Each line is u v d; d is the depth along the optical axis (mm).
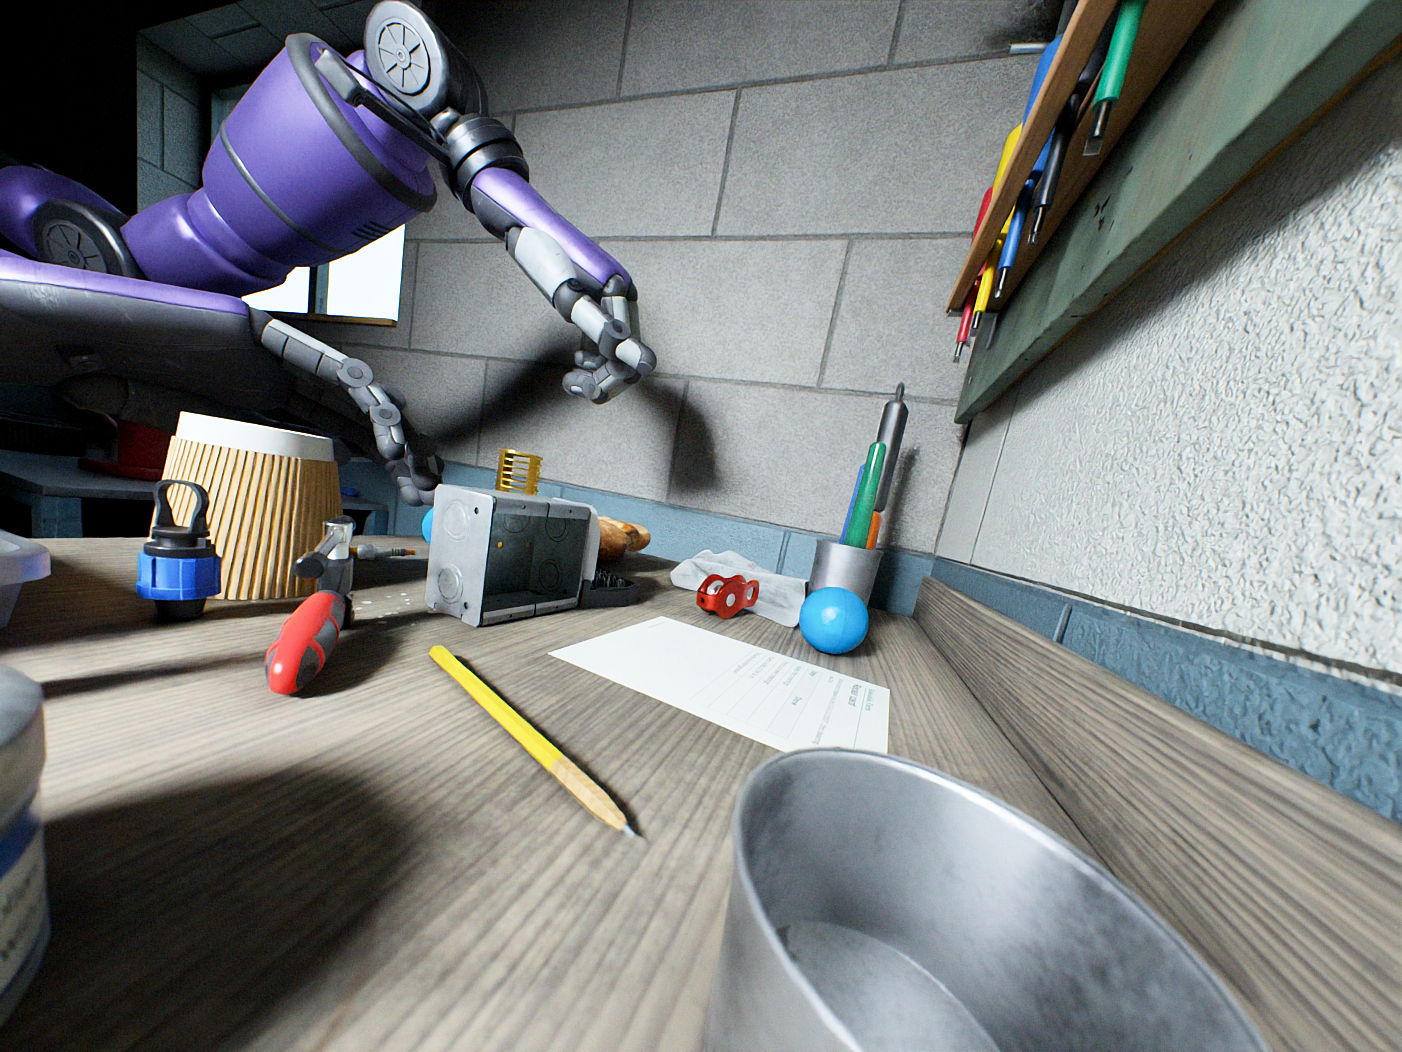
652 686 256
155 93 1329
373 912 105
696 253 789
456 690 212
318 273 1321
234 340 313
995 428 537
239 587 266
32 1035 75
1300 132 181
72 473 740
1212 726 155
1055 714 229
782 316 749
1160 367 243
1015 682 283
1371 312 142
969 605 412
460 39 916
